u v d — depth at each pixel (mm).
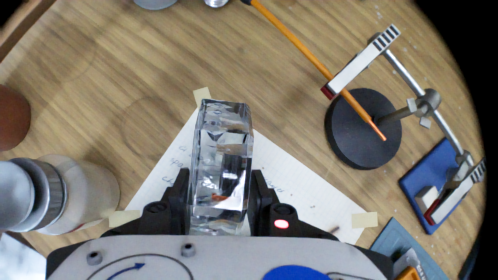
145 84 221
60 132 216
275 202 122
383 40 127
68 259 65
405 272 206
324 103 228
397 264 210
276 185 222
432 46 237
